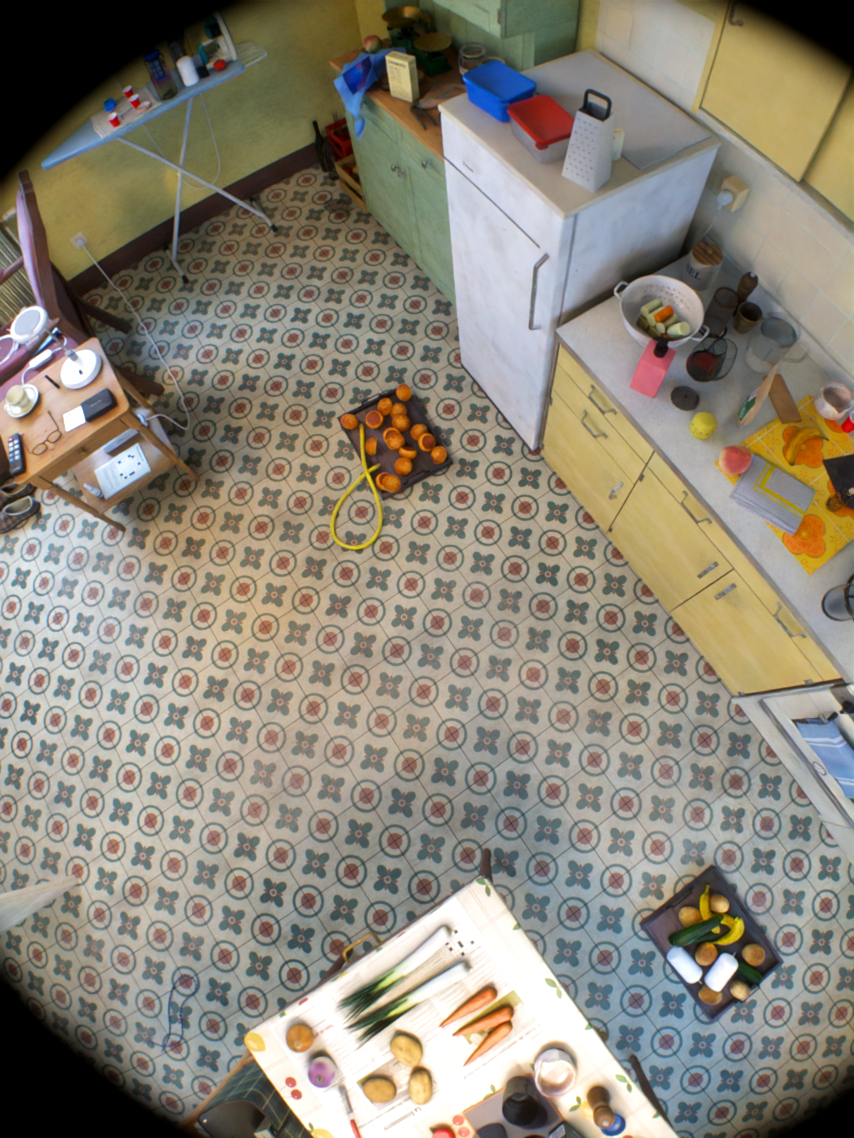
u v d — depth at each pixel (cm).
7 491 241.4
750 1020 181.6
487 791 206.0
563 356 167.7
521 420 225.4
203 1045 180.4
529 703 214.5
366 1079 117.3
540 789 206.0
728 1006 180.3
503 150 129.7
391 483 230.2
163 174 249.4
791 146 96.2
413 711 214.2
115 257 269.4
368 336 261.5
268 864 199.3
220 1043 180.8
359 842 201.5
